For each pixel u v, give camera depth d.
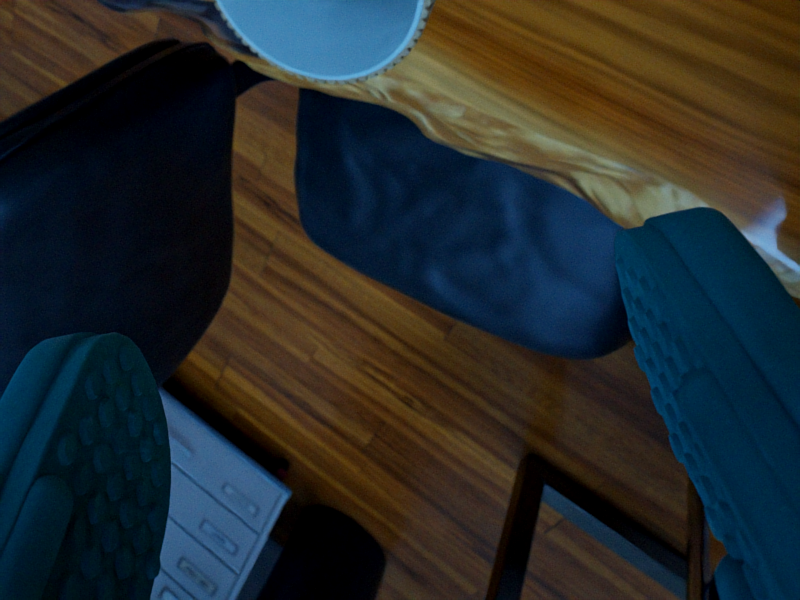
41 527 0.066
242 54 0.495
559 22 0.362
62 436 0.076
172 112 0.642
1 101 2.074
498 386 1.565
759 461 0.052
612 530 1.507
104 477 0.082
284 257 1.740
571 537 1.647
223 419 2.190
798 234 0.347
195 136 0.697
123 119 0.606
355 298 1.676
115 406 0.088
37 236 0.570
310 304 1.765
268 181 1.658
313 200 0.946
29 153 0.560
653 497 1.478
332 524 2.045
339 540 2.008
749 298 0.064
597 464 1.516
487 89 0.398
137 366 0.096
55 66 1.879
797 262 0.353
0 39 1.951
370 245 0.931
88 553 0.075
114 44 1.728
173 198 0.705
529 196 0.784
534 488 1.535
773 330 0.061
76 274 0.629
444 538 1.886
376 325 1.678
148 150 0.633
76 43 1.797
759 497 0.050
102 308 0.674
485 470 1.698
